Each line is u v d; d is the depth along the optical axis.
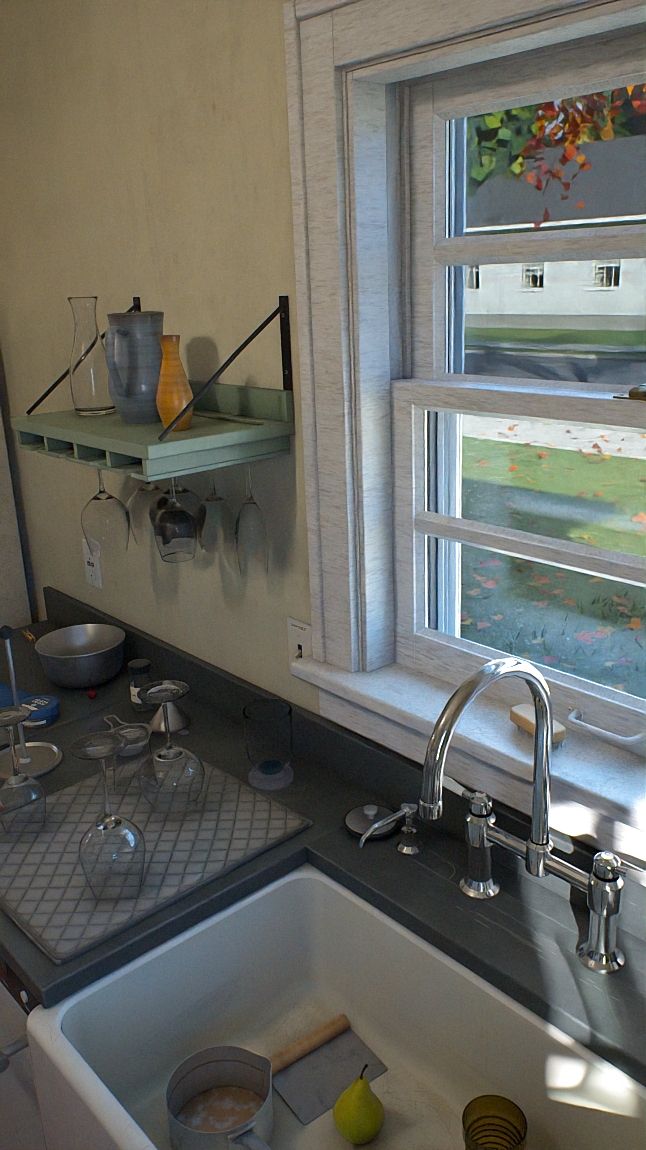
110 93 1.734
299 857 1.459
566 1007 1.129
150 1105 1.319
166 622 2.046
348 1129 1.228
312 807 1.568
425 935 1.289
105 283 1.905
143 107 1.667
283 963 1.475
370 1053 1.389
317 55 1.305
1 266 2.245
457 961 1.251
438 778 1.041
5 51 1.988
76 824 1.535
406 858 1.423
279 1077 1.350
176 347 1.468
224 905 1.372
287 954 1.478
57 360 2.143
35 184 2.027
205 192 1.591
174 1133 1.219
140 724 1.810
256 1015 1.451
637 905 1.226
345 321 1.398
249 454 1.522
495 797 1.382
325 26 1.282
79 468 2.187
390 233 1.412
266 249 1.508
